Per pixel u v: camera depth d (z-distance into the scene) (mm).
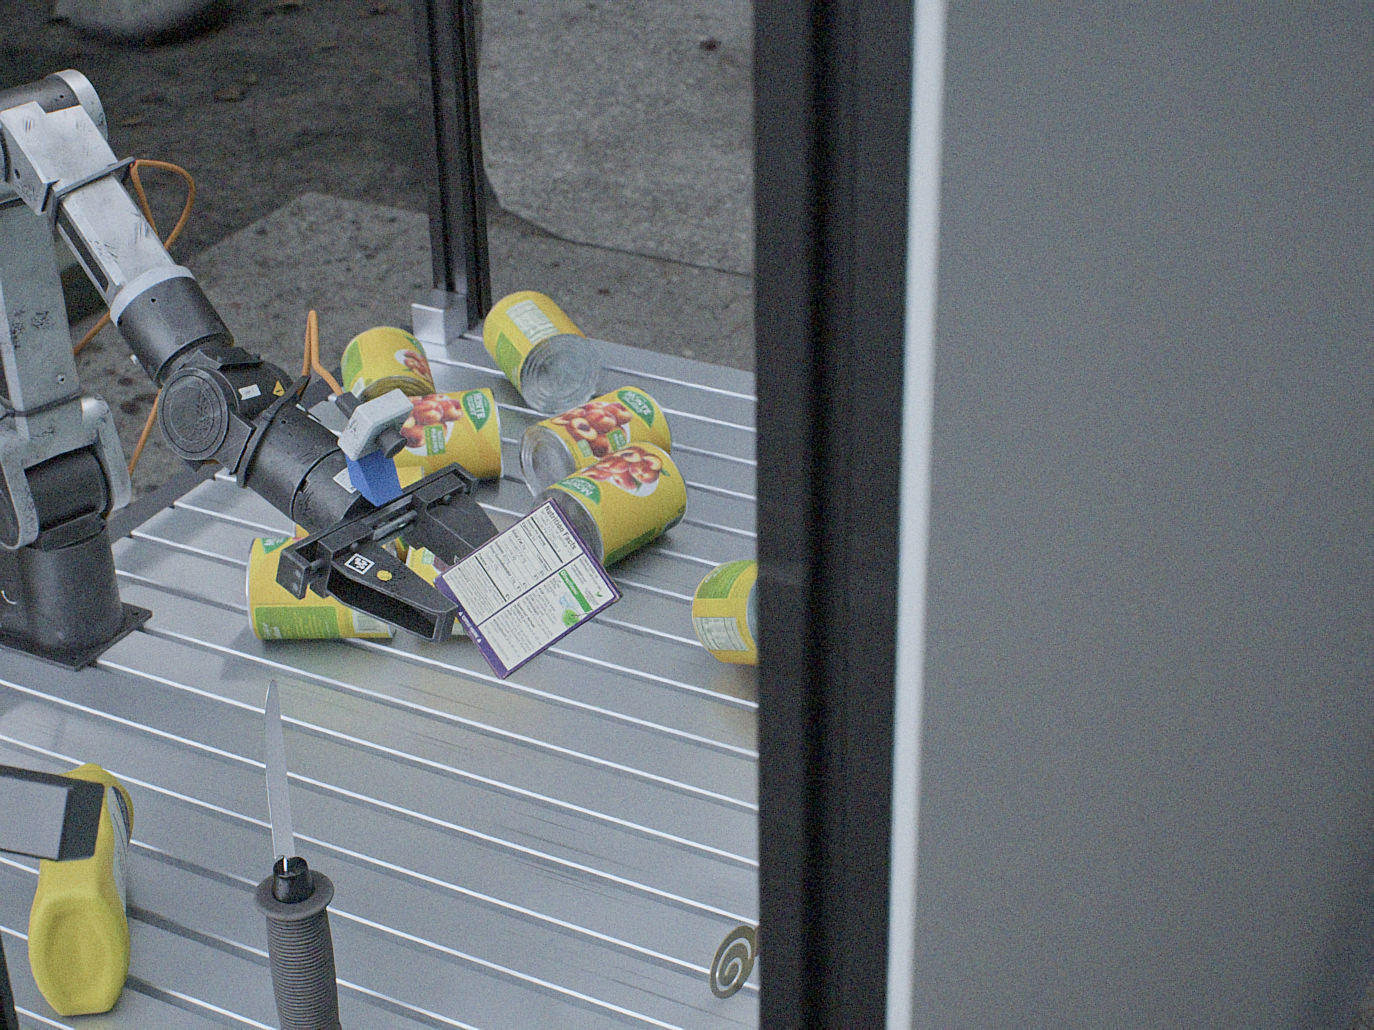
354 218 4794
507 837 1599
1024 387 622
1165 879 895
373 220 4776
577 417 1962
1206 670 880
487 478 2012
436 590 1429
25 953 1503
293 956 1379
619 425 1968
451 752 1685
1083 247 640
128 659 1797
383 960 1492
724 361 4197
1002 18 549
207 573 1905
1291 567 976
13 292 1675
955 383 575
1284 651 1001
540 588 1428
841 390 583
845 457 591
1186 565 818
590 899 1541
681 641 1810
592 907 1534
